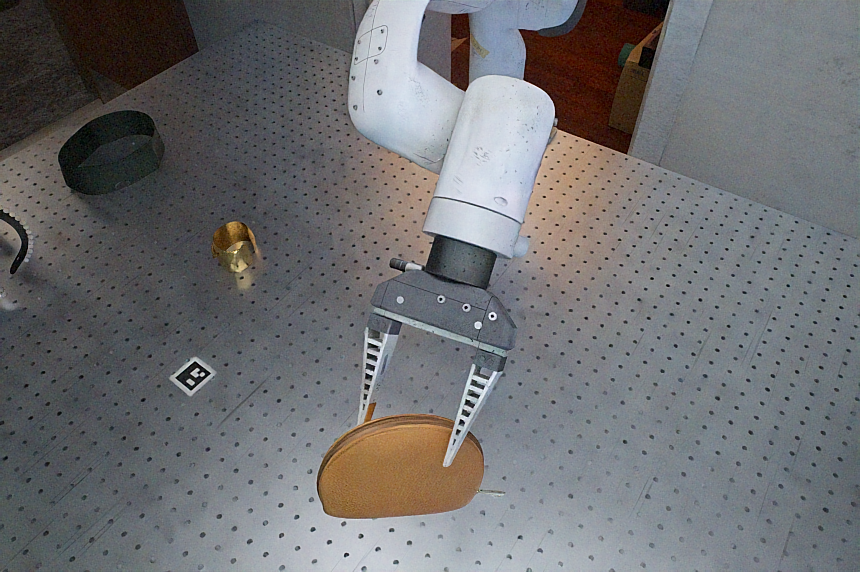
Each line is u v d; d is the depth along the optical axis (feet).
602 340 2.887
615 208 3.475
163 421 2.642
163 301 3.075
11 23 11.283
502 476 2.463
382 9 1.631
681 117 4.501
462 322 1.559
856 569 2.221
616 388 2.719
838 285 3.087
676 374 2.762
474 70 3.430
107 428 2.623
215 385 2.755
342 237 3.352
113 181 3.576
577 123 9.054
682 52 4.156
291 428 2.612
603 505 2.383
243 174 3.711
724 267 3.175
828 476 2.446
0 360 2.857
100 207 3.535
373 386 1.643
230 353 2.866
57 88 9.844
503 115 1.515
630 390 2.739
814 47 3.720
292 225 3.418
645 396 2.691
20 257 3.142
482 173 1.516
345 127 4.009
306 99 4.225
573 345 2.871
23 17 11.430
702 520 2.341
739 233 3.334
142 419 2.649
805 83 3.873
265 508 2.392
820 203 4.296
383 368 1.670
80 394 2.733
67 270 3.219
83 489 2.450
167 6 6.418
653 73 4.417
